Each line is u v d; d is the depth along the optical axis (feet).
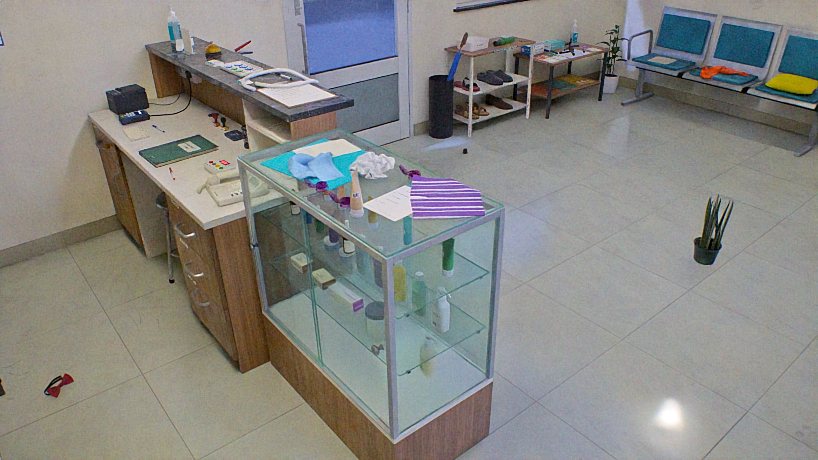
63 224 11.705
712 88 18.149
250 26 12.617
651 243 11.590
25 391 8.360
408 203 6.076
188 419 7.916
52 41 10.402
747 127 17.023
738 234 11.828
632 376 8.476
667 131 16.782
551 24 18.562
